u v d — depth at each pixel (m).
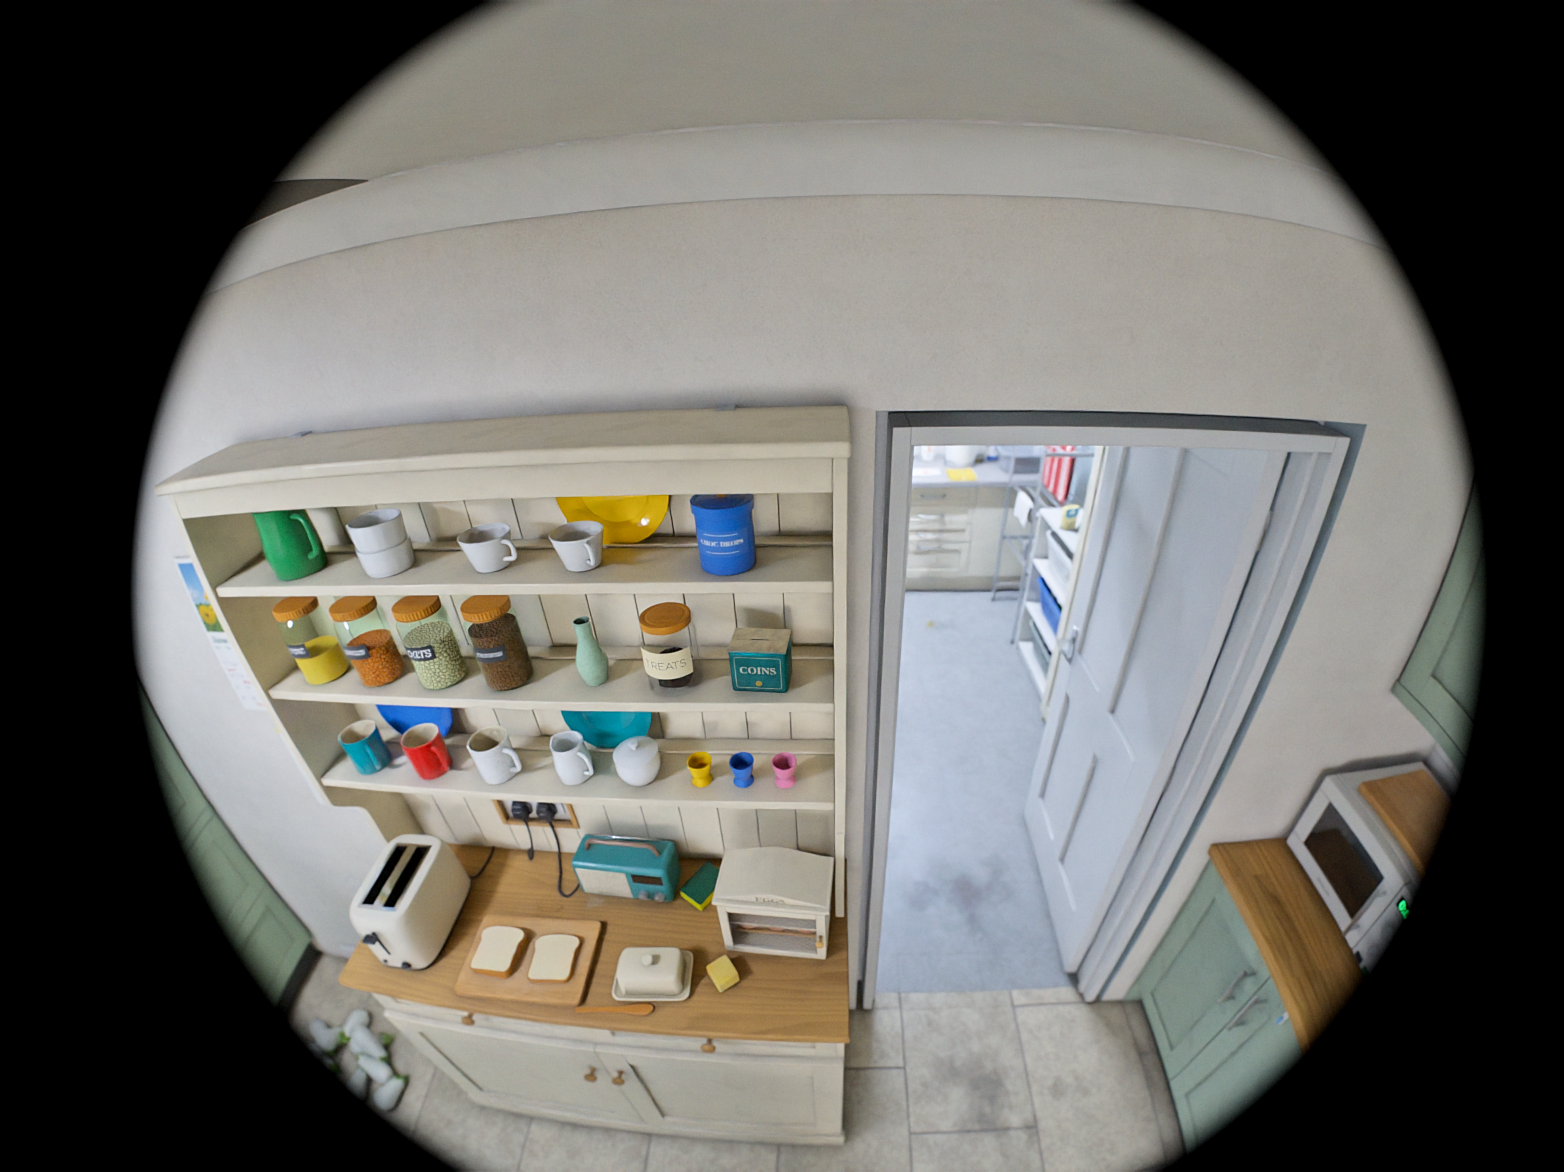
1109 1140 1.504
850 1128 1.616
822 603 1.101
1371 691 1.188
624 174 0.763
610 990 1.202
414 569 0.960
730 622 1.130
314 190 0.659
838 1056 1.249
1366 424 0.898
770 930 1.303
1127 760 1.645
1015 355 0.884
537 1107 1.568
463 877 1.379
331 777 1.179
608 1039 1.261
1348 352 0.840
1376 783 1.213
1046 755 2.368
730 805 1.137
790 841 1.454
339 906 1.816
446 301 0.864
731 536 0.873
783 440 0.751
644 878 1.335
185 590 1.165
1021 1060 1.762
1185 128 0.608
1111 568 1.819
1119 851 1.659
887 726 1.271
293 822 1.580
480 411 0.953
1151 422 0.963
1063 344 0.872
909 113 0.643
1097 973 1.836
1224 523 1.201
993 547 4.231
